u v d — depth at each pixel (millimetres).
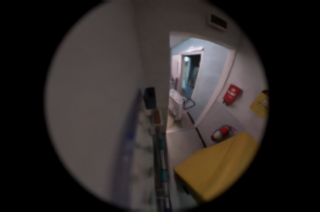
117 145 86
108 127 79
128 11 120
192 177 326
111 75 98
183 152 1158
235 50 339
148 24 286
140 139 189
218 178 149
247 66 275
